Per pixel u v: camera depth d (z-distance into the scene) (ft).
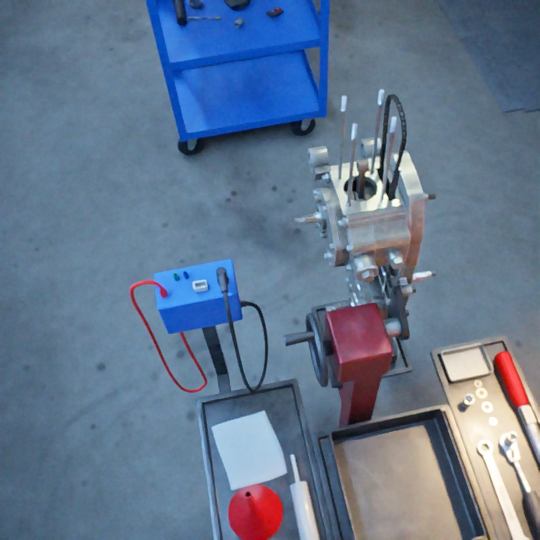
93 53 9.098
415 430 3.842
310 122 7.772
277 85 7.864
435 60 8.684
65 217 7.381
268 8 7.062
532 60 8.586
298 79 7.911
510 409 3.901
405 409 5.897
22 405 6.082
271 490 3.661
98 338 6.460
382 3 9.483
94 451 5.799
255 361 6.240
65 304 6.707
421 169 7.562
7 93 8.688
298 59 8.133
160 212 7.359
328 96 8.355
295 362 6.216
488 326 6.345
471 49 8.765
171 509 5.481
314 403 5.970
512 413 3.886
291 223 7.185
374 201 2.870
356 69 8.641
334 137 7.923
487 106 8.129
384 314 3.605
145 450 5.785
